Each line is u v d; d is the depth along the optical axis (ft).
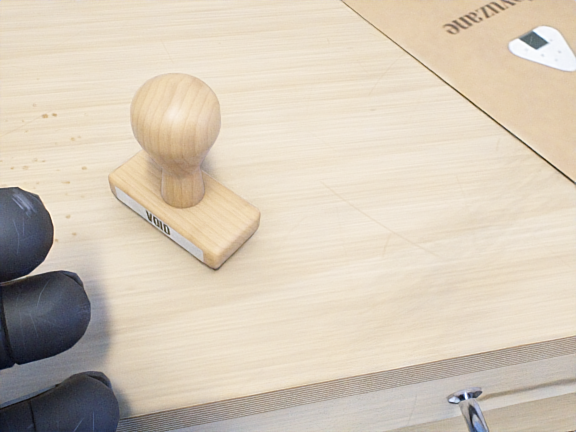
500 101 1.014
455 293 0.780
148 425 0.696
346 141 0.931
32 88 0.943
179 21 1.079
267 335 0.722
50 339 0.506
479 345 0.738
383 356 0.718
